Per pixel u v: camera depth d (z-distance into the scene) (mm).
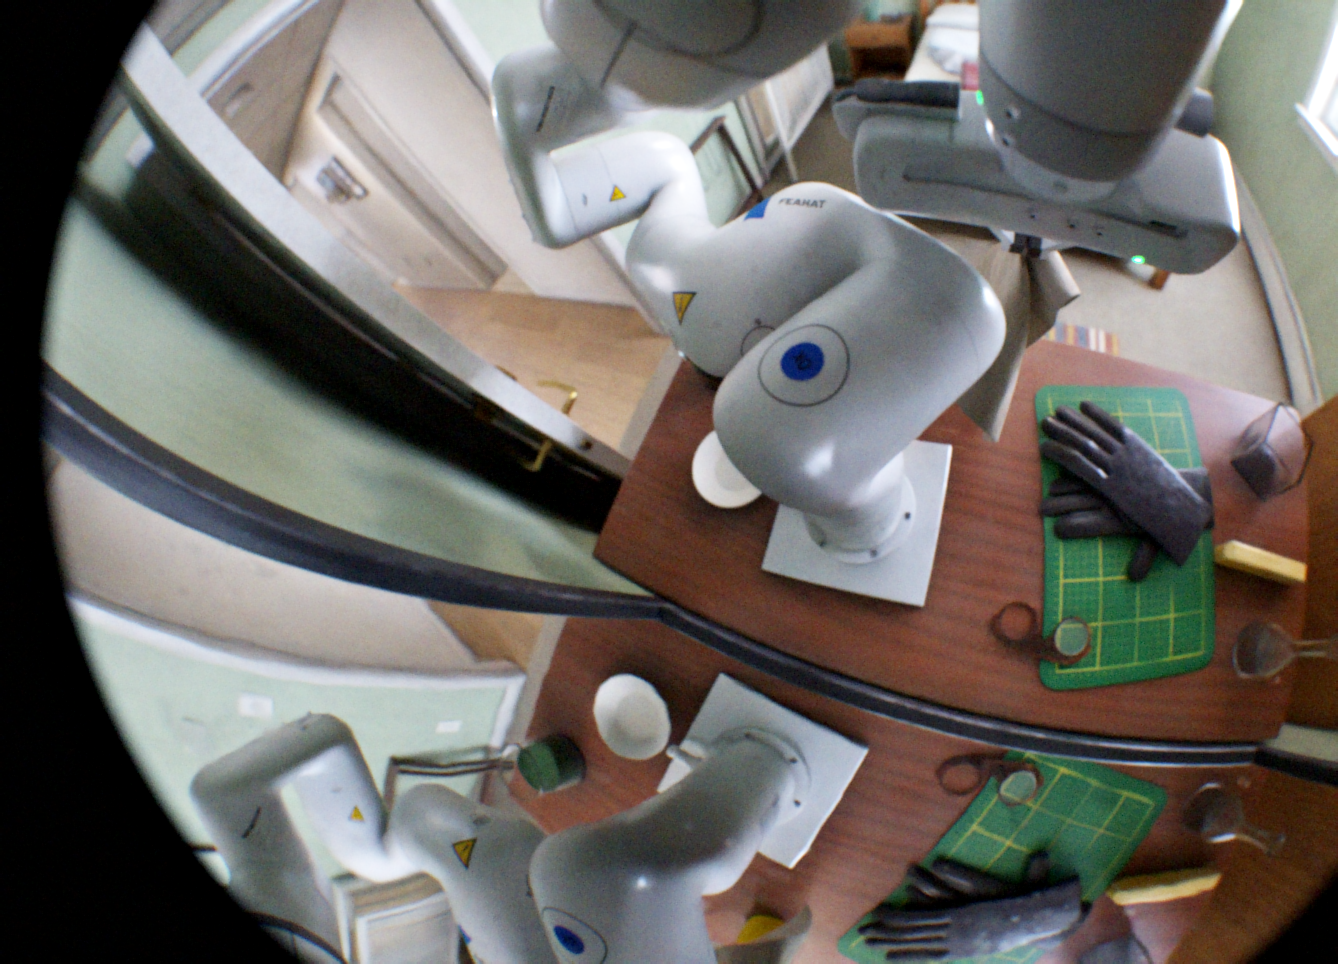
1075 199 135
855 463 198
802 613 438
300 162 1836
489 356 2541
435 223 2362
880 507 292
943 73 1693
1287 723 227
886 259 217
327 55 846
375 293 325
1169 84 60
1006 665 353
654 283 287
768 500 509
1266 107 985
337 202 2367
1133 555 355
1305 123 707
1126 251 167
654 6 62
